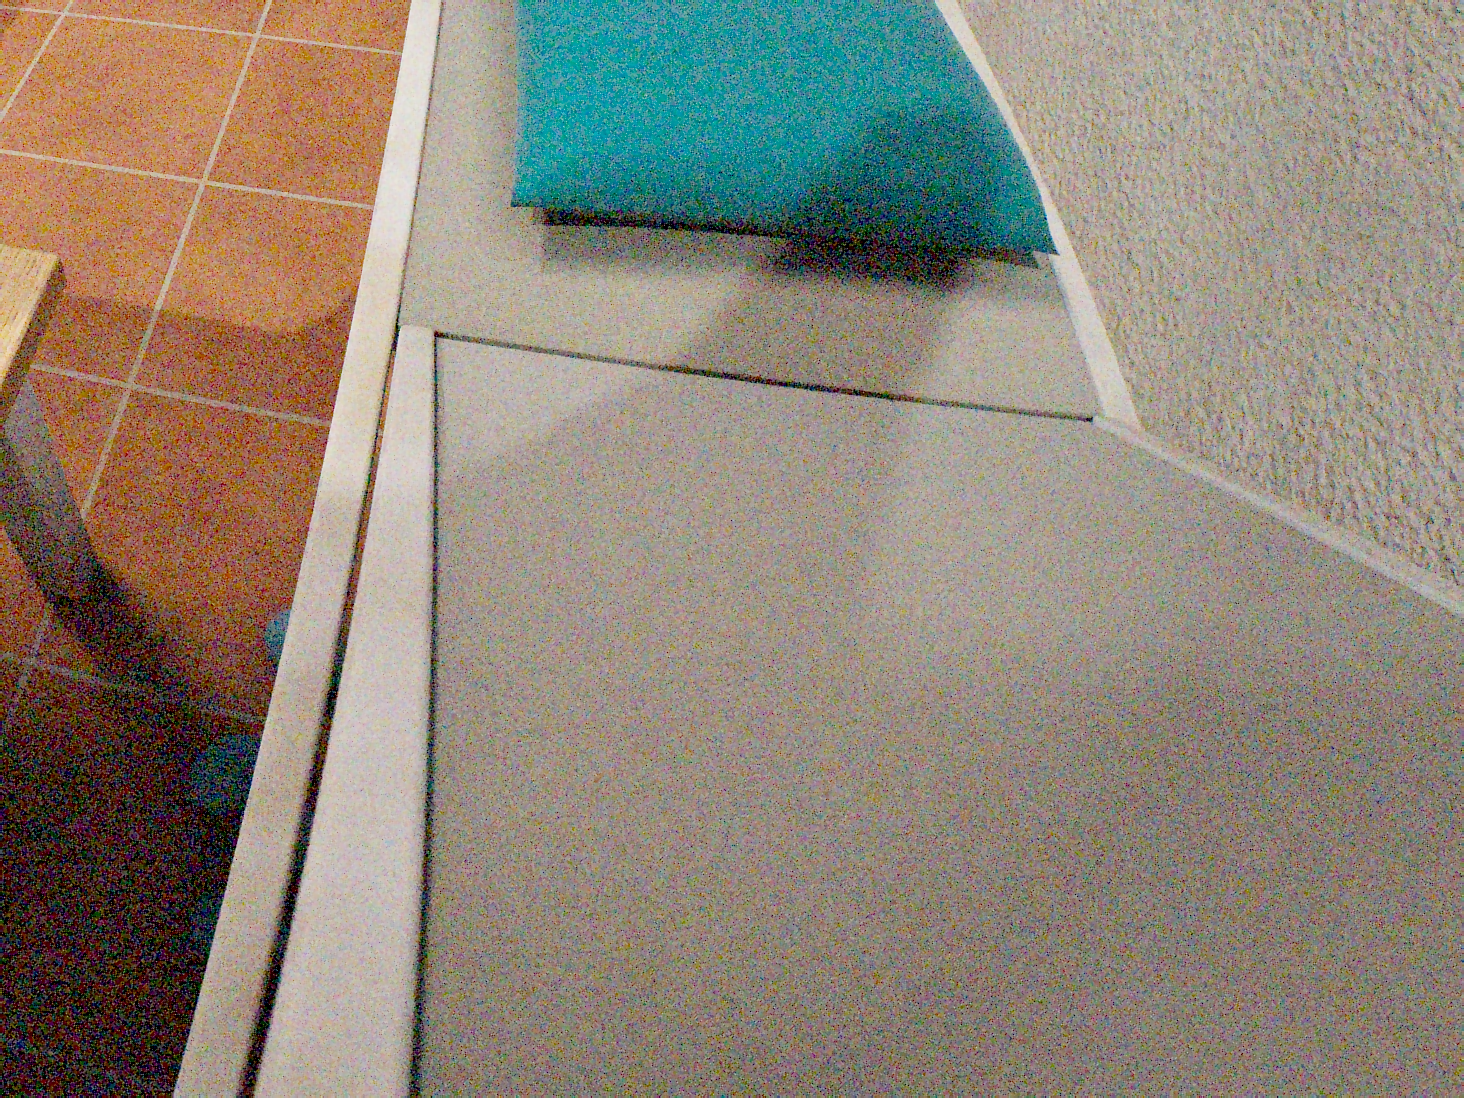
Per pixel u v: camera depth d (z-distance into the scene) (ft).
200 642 2.613
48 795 2.302
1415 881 0.386
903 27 2.256
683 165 2.093
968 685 0.765
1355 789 0.508
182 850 2.198
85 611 2.685
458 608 0.911
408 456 1.280
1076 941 0.430
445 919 0.501
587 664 0.816
